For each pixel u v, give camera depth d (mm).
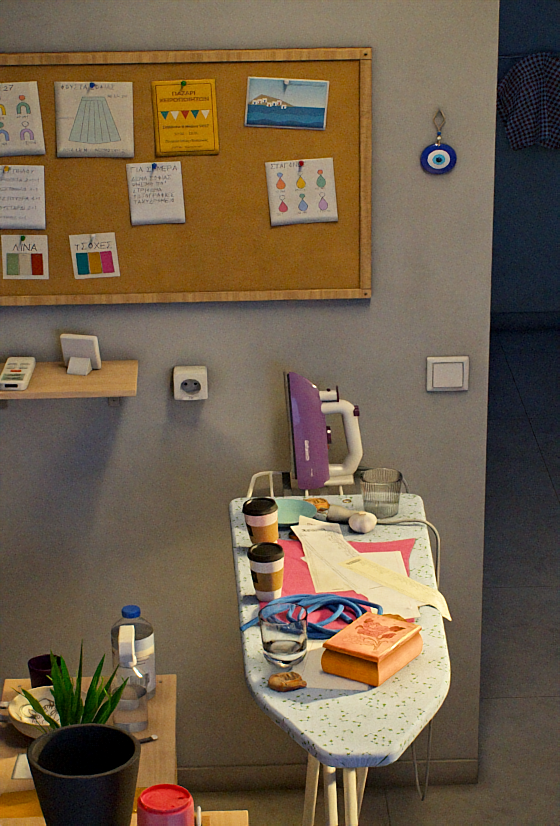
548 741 5079
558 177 7427
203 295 4324
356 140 4197
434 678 3651
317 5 4087
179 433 4481
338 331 4393
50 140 4168
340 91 4151
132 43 4104
